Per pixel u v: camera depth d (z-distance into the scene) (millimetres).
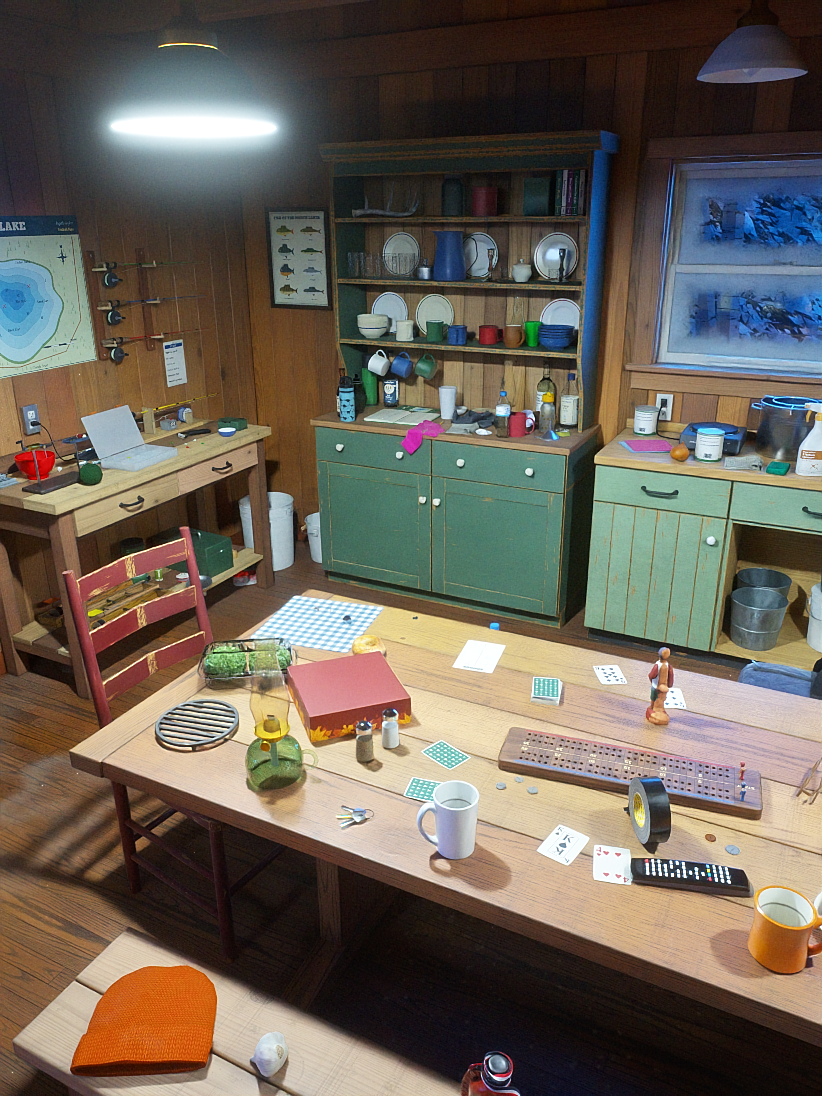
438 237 3802
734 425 3693
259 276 4555
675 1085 1878
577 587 4111
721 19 3207
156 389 4125
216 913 2173
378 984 2131
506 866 1456
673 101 3392
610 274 3722
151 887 2445
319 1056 1465
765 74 2546
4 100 3182
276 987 2125
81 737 3151
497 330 3890
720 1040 1979
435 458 3871
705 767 1670
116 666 3645
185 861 2186
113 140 3659
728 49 2366
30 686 3496
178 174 4028
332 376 4552
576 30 3444
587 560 4205
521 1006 2068
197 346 4335
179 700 1963
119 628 2261
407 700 1846
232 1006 1559
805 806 1595
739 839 1513
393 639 2234
